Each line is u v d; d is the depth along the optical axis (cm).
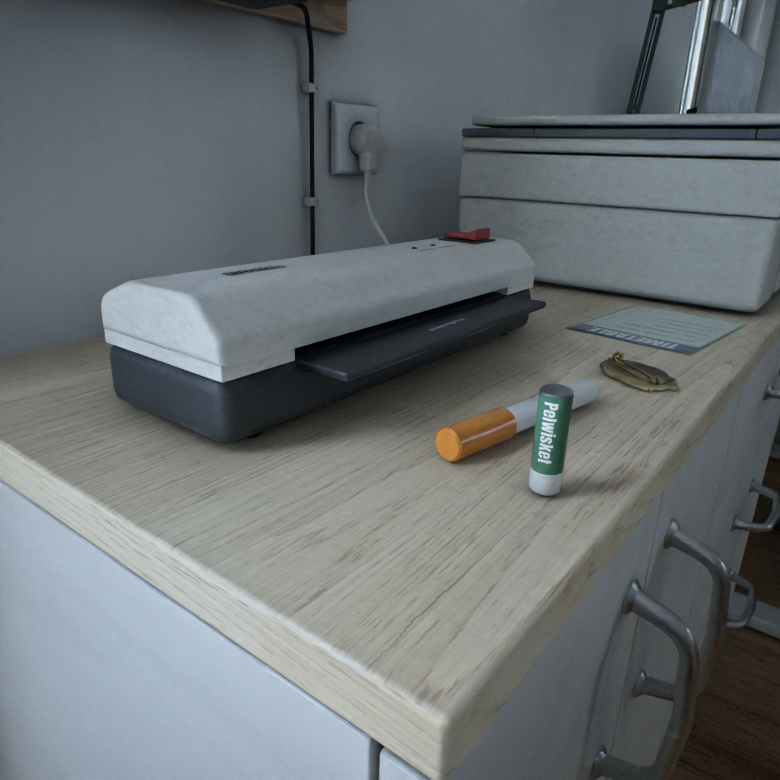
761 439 86.7
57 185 51.8
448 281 43.9
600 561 26.3
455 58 90.9
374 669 18.6
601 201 69.9
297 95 69.5
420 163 90.1
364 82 77.4
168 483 28.6
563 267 74.4
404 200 89.1
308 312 33.6
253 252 69.7
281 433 34.1
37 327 53.2
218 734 25.3
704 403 40.5
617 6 131.2
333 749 20.5
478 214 79.4
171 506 26.8
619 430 35.9
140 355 33.9
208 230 64.4
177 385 32.0
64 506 28.9
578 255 73.0
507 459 32.0
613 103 141.4
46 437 32.7
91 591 29.5
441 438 31.3
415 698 17.7
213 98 61.4
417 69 84.8
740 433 63.6
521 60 105.6
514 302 48.5
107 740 33.4
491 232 78.9
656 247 67.6
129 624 27.8
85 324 56.4
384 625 20.4
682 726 35.4
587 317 62.0
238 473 29.7
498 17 97.3
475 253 48.7
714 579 40.7
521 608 21.4
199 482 28.8
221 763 25.8
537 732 26.9
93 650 31.3
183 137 59.8
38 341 53.5
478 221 79.6
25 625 36.9
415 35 82.9
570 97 123.5
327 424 35.4
